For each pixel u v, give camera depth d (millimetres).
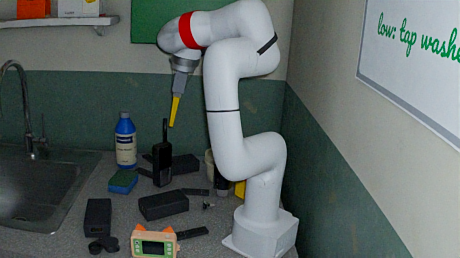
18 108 1214
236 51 669
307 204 891
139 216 933
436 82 370
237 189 1064
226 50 661
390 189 477
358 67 604
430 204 374
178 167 1154
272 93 1247
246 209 820
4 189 1182
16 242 752
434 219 362
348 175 639
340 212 663
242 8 722
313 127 881
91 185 1053
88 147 1281
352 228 599
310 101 918
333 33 752
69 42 1148
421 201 395
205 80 688
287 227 811
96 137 1270
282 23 1167
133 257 779
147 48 1173
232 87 662
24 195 1192
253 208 802
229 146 679
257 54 702
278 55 746
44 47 1147
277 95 1250
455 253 311
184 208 966
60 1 1007
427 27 386
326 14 801
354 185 608
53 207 1197
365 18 574
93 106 1230
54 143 1269
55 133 1256
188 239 862
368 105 569
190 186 1104
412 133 429
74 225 859
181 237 854
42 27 1122
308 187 893
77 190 1009
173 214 952
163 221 923
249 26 722
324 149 787
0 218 821
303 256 887
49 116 1233
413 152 424
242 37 718
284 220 837
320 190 796
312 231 831
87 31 1140
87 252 772
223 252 827
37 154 1197
